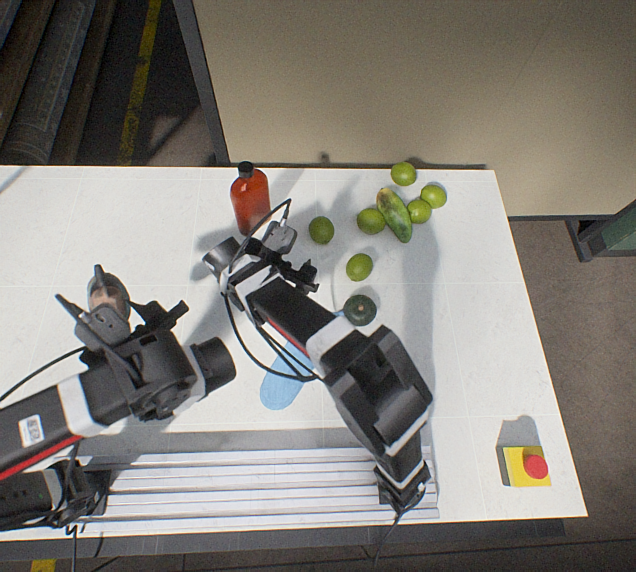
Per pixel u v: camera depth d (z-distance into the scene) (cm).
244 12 83.7
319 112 109.3
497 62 97.6
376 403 40.0
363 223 93.4
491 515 72.9
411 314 88.8
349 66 96.6
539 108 111.8
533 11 86.4
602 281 185.2
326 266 92.9
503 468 74.6
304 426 77.8
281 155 124.4
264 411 78.7
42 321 84.2
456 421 79.6
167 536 69.4
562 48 94.9
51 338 82.8
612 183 146.8
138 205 97.5
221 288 59.6
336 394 36.0
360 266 86.7
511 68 99.4
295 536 70.3
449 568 135.3
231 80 98.7
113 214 96.1
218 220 96.8
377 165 131.0
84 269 89.7
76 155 189.1
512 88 105.0
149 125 212.3
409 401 40.0
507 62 97.7
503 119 115.0
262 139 117.6
